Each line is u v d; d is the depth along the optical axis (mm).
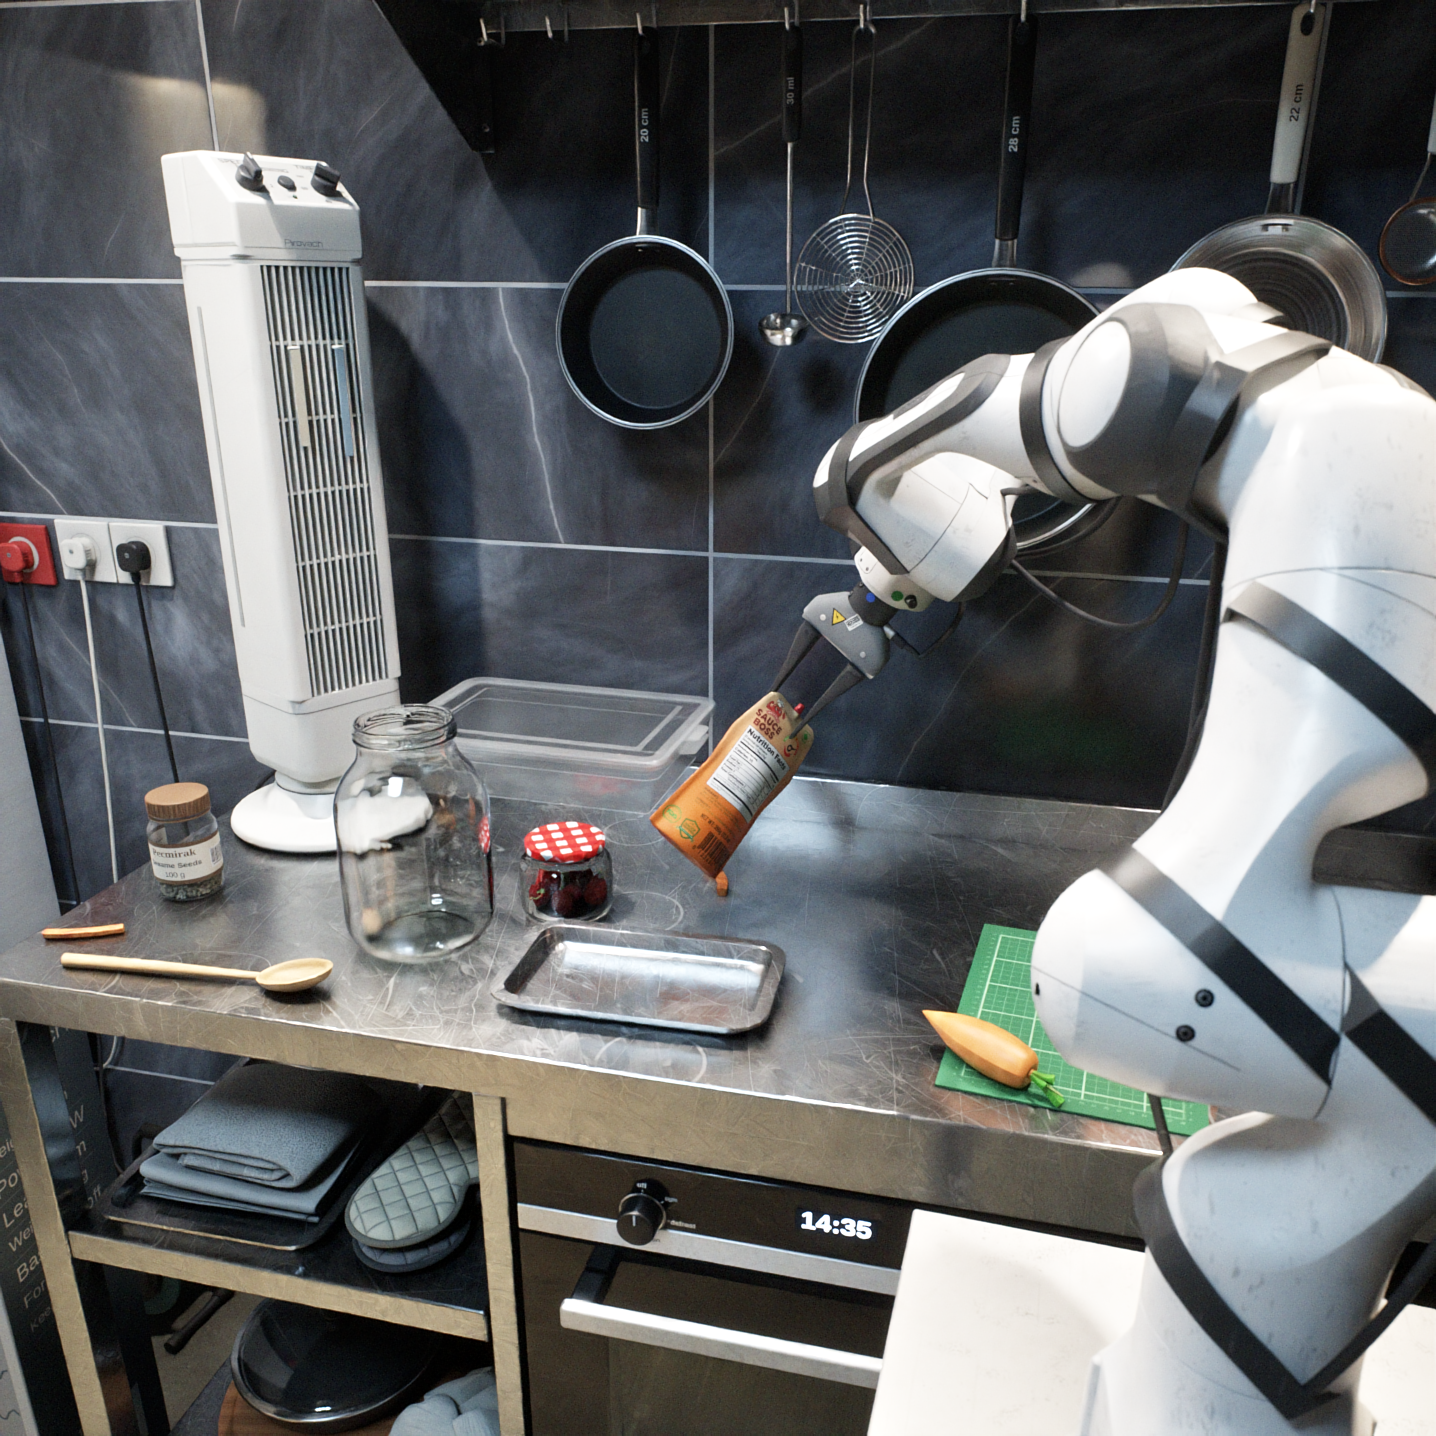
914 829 1533
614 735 1605
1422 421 567
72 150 1497
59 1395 1424
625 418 1339
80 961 1203
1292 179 1141
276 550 1346
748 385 1411
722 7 1232
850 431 1033
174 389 1577
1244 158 1223
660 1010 1146
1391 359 1255
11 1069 1229
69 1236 1300
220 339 1301
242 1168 1309
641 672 1565
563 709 1609
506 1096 1093
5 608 1756
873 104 1282
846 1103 1020
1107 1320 817
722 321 1318
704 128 1327
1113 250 1278
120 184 1498
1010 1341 800
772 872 1424
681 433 1447
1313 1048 522
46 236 1543
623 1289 1145
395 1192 1280
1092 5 1161
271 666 1418
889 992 1182
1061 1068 1065
